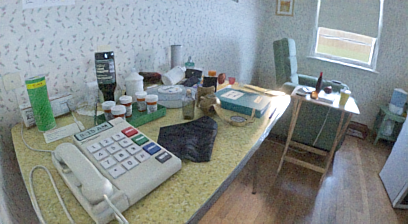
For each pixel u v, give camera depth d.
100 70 0.539
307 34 2.212
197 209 0.306
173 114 0.670
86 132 0.401
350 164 1.503
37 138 0.463
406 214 0.843
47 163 0.372
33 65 0.556
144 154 0.374
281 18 2.339
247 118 0.663
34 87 0.443
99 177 0.271
